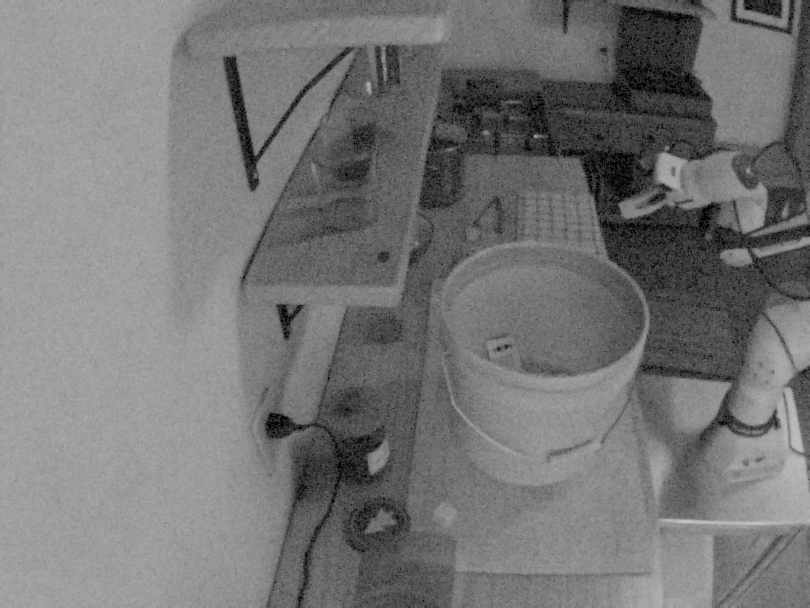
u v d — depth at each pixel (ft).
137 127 1.583
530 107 8.085
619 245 9.725
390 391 3.763
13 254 1.120
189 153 1.914
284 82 2.836
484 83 8.858
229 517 2.309
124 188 1.544
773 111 9.135
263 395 2.689
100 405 1.458
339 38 1.660
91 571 1.357
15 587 1.047
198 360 2.044
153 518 1.709
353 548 2.950
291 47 1.699
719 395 4.037
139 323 1.654
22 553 1.095
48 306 1.247
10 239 1.108
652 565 2.636
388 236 2.489
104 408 1.476
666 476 3.594
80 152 1.332
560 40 9.337
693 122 8.321
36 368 1.204
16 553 1.075
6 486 1.075
